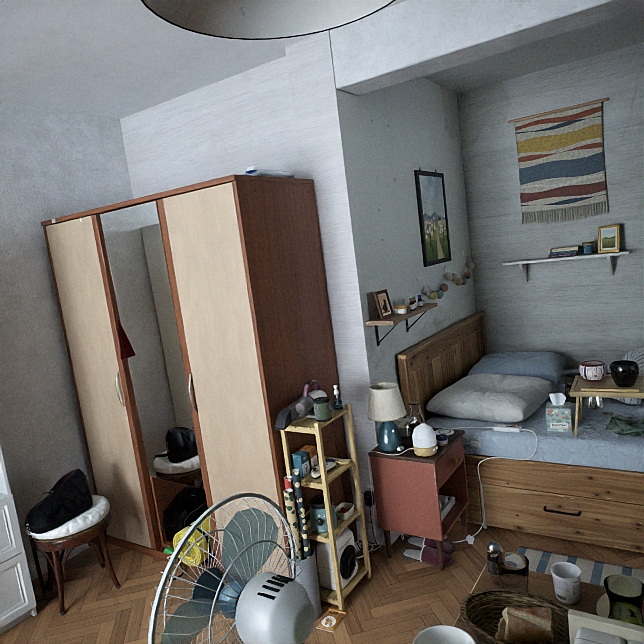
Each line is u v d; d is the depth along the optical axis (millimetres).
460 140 4076
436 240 3574
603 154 3579
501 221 4028
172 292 2593
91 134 3413
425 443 2548
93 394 3114
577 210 3721
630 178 3537
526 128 3802
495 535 2871
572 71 3604
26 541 3003
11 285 2977
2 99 2932
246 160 3084
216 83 3099
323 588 2528
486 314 4217
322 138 2679
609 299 3733
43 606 2754
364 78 2504
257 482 2518
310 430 2335
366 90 2684
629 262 3628
